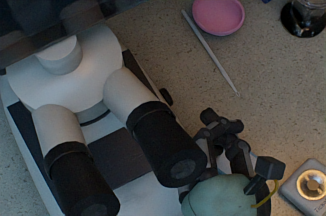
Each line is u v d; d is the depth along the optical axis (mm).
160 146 437
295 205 850
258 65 914
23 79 495
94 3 442
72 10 437
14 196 863
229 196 653
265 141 883
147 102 468
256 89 904
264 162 621
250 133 886
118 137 675
